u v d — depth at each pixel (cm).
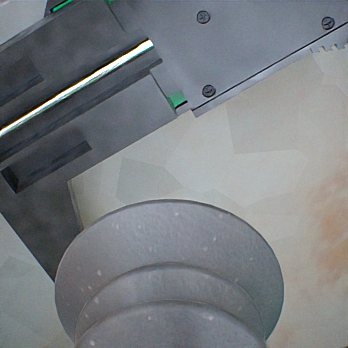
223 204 19.5
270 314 8.8
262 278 8.5
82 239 8.4
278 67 16.3
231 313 7.9
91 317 8.0
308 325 21.2
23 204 17.0
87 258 8.4
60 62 15.8
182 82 16.2
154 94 16.2
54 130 16.4
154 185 19.2
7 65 15.7
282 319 21.0
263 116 18.7
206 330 7.3
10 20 17.0
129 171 19.0
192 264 8.1
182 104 17.1
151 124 16.5
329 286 20.7
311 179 19.4
